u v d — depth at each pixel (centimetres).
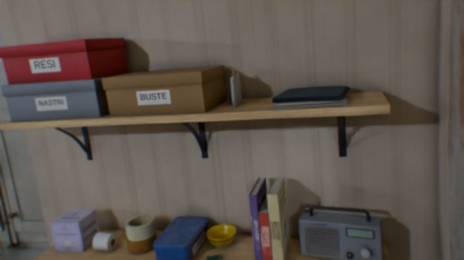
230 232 136.9
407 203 122.1
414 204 121.6
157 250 125.9
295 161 128.9
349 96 112.1
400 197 122.2
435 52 110.6
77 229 138.8
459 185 95.4
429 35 110.1
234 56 126.5
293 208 132.9
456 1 92.4
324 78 120.3
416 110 115.3
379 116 118.4
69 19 140.0
